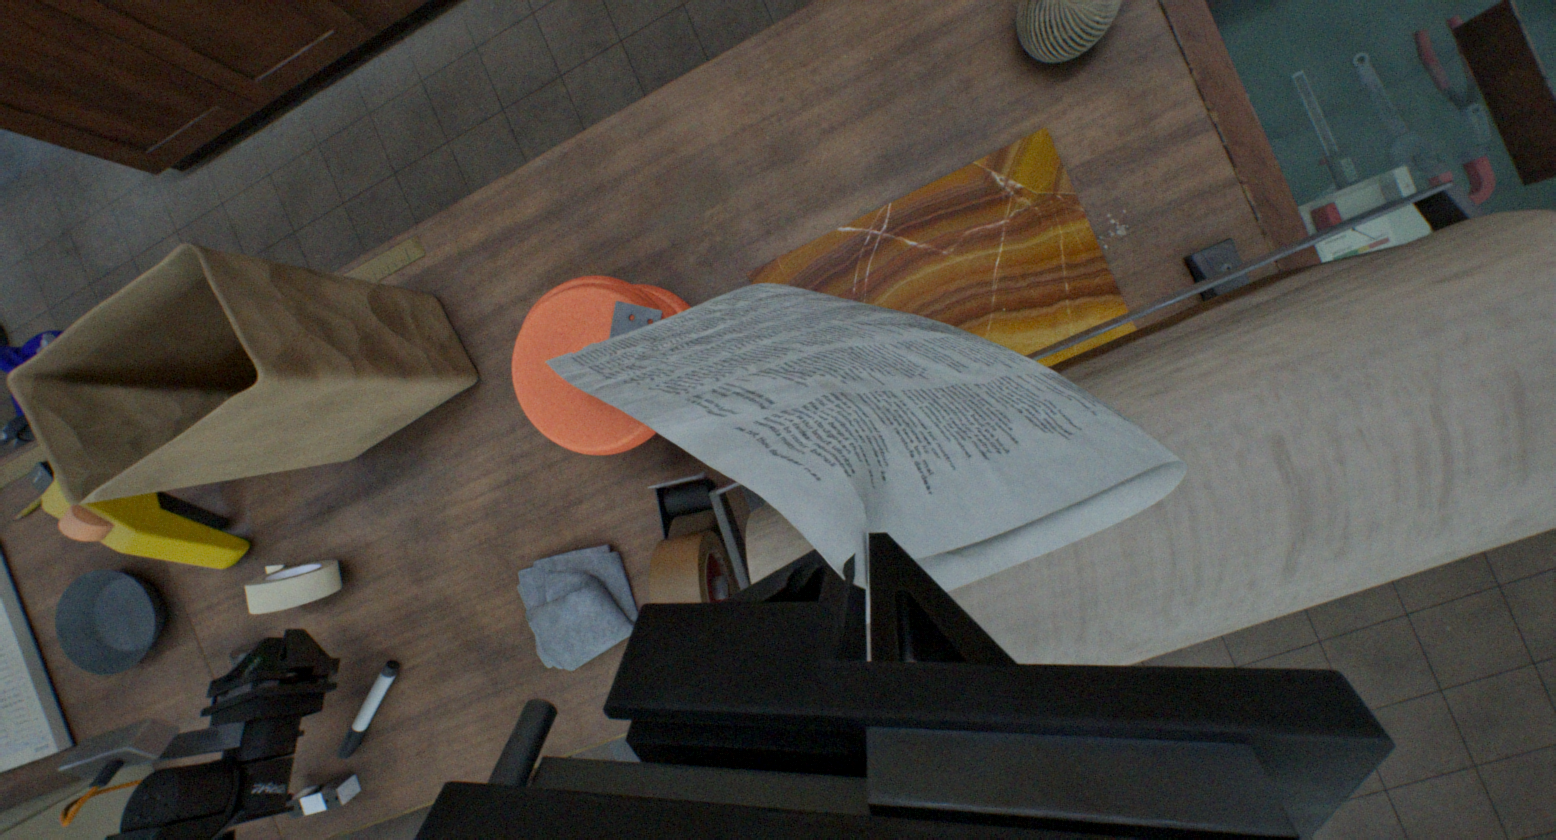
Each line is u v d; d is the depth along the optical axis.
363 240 1.662
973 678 0.065
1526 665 1.271
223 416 0.404
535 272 0.604
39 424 0.421
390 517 0.649
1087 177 0.516
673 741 0.077
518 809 0.064
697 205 0.573
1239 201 0.499
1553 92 0.428
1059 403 0.209
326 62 1.544
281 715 0.550
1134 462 0.185
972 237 0.533
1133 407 0.252
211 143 1.689
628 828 0.060
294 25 1.419
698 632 0.079
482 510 0.630
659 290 0.534
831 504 0.118
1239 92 0.494
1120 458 0.186
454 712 0.650
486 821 0.064
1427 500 0.213
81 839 0.645
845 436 0.147
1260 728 0.055
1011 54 0.520
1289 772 0.058
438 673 0.651
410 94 1.612
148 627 0.709
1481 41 0.454
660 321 0.425
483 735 0.646
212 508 0.686
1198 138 0.501
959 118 0.530
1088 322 0.522
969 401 0.198
